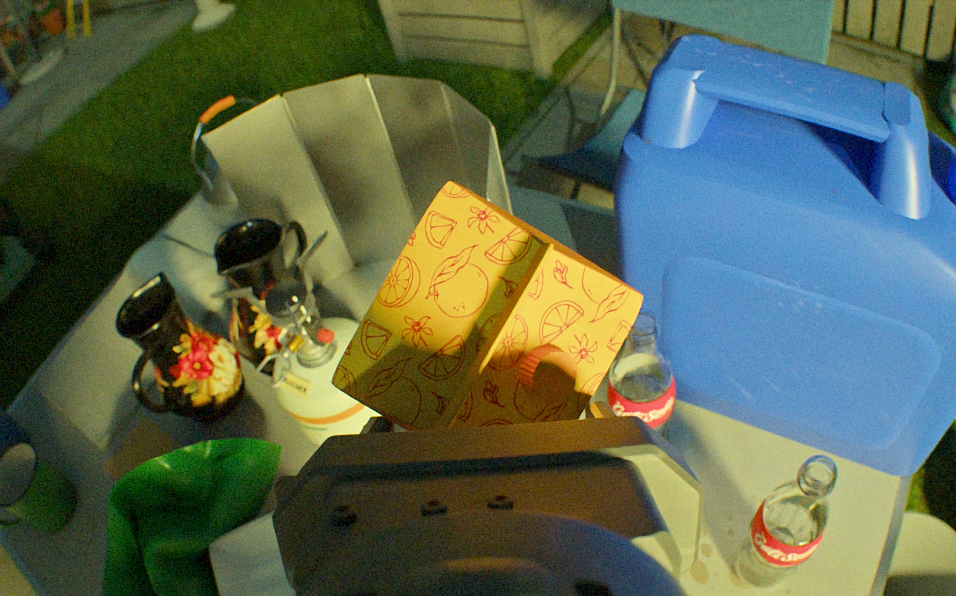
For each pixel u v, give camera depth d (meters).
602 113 1.407
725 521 0.494
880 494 0.470
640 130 0.409
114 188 2.352
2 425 0.637
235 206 0.826
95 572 0.567
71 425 0.701
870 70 1.984
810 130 0.387
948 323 0.329
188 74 3.017
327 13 3.088
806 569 0.450
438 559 0.096
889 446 0.443
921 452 0.426
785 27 1.033
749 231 0.382
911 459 0.438
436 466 0.169
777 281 0.395
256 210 0.647
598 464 0.165
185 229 0.894
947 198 0.334
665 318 0.484
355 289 0.740
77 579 0.564
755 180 0.368
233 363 0.641
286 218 0.673
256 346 0.624
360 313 0.716
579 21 2.330
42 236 2.116
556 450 0.170
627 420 0.185
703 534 0.492
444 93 0.538
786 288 0.392
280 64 2.633
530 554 0.097
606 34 2.377
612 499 0.147
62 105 3.375
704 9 1.130
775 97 0.348
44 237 2.120
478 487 0.159
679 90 0.378
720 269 0.414
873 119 0.320
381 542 0.107
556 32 2.226
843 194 0.345
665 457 0.168
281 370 0.581
